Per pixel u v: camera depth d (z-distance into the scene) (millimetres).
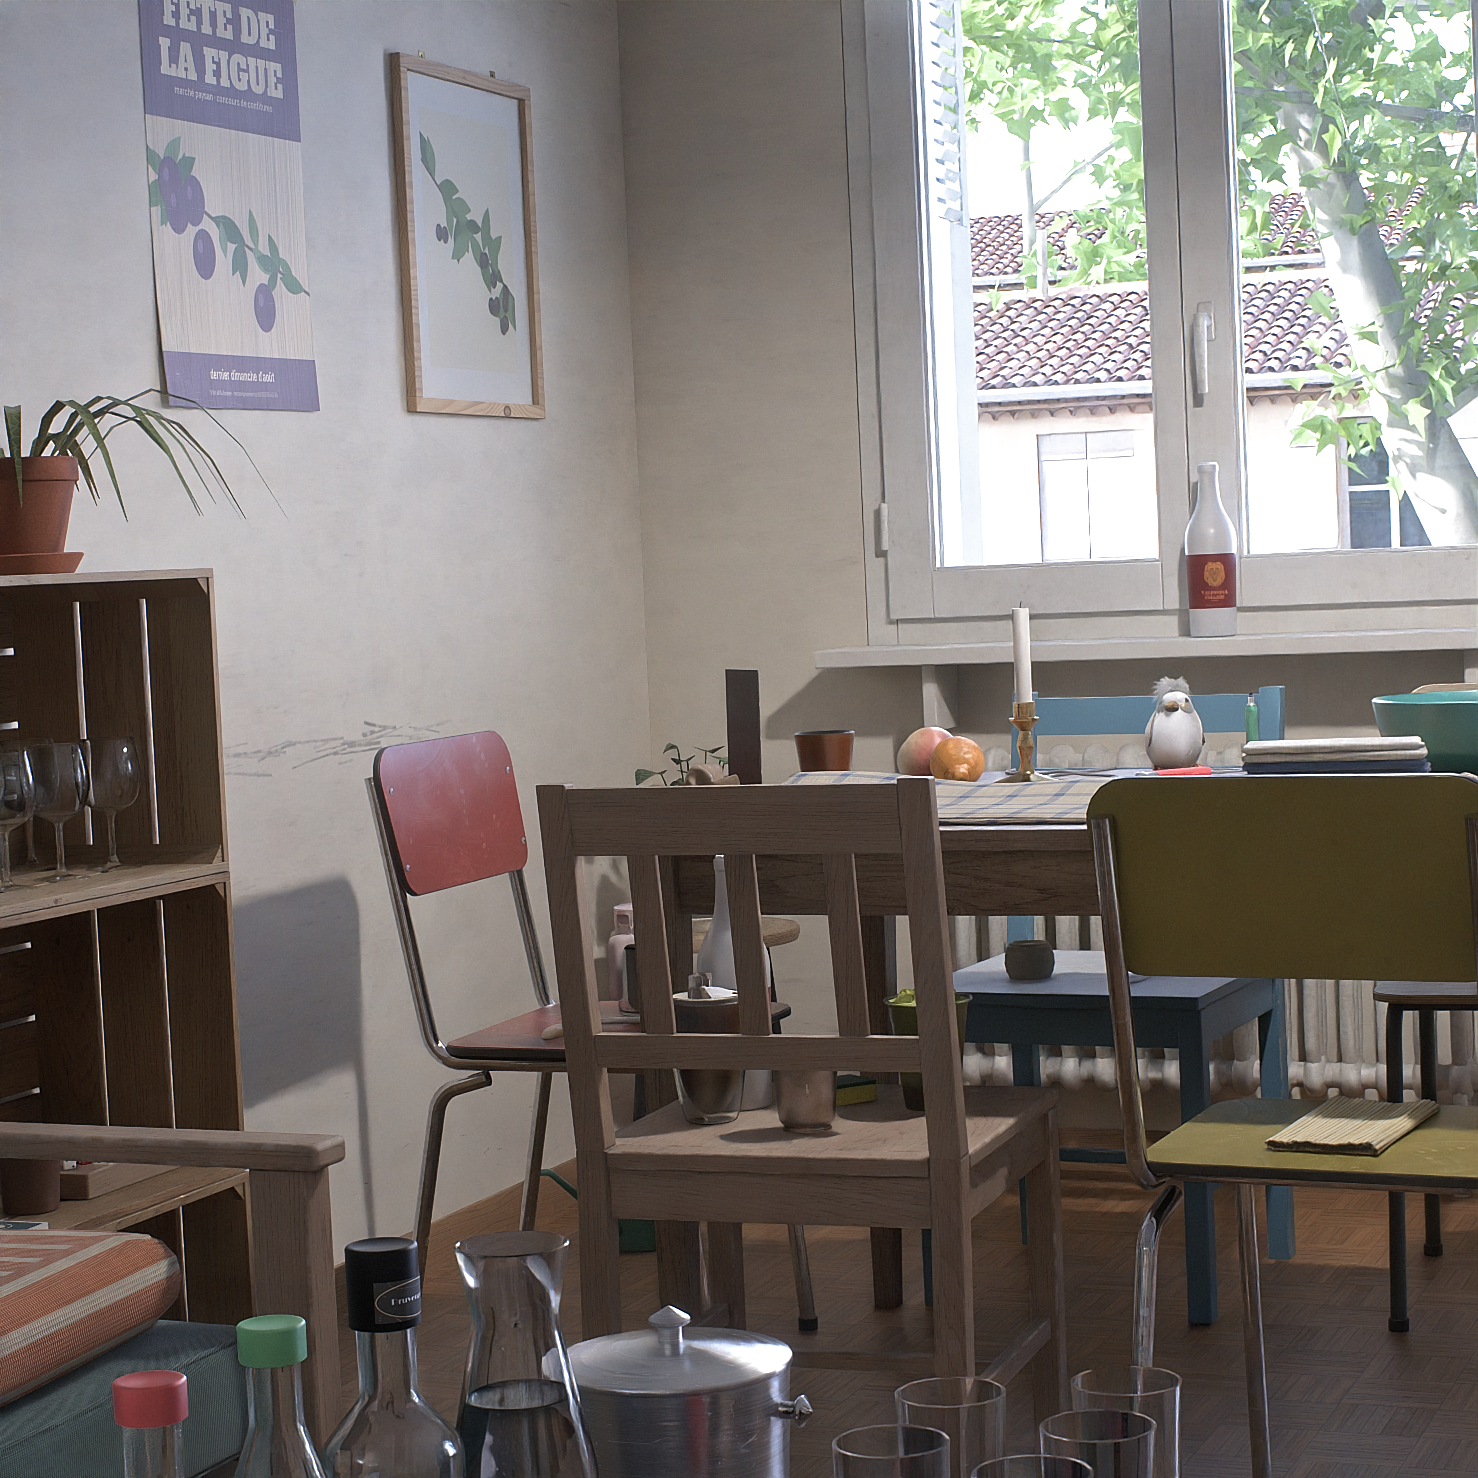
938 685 5159
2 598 3708
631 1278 4575
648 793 3110
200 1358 2661
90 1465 2494
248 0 4273
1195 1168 3011
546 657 5106
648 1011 3175
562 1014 3197
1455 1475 3433
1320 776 2849
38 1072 3757
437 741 4148
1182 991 4160
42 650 3709
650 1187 3211
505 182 4983
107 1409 2525
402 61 4646
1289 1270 4436
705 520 5414
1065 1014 4211
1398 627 4960
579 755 5216
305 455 4398
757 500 5374
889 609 5294
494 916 4916
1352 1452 3539
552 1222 4992
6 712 3711
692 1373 1960
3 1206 3410
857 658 5152
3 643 3708
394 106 4649
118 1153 2801
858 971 3088
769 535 5370
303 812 4376
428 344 4733
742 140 5336
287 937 4329
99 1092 3724
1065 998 4190
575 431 5224
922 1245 4321
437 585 4759
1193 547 4962
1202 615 4964
